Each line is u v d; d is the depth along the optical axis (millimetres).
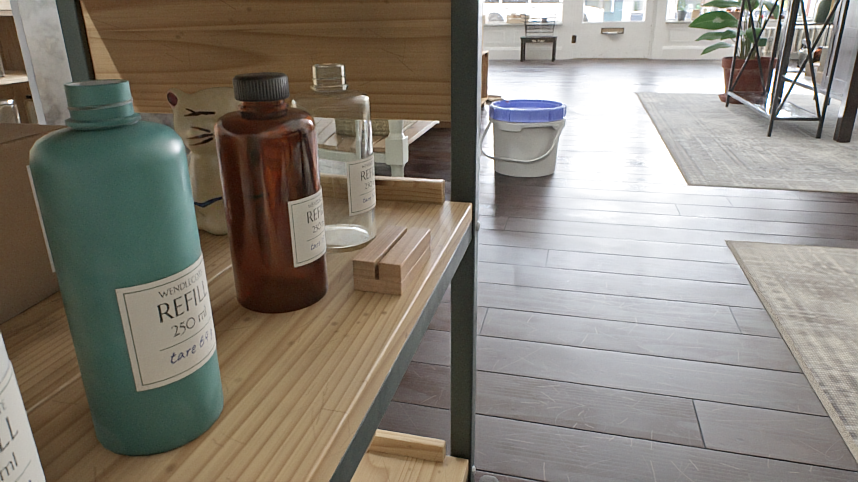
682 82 5232
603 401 1012
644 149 2800
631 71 6221
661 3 7392
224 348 330
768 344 1171
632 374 1085
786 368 1092
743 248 1623
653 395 1025
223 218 493
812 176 2286
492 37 8058
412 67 554
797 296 1350
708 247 1648
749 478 840
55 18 1786
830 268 1489
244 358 320
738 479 839
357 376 302
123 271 221
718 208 1963
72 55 639
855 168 2383
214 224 491
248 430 264
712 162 2522
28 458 177
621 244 1682
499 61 7781
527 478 850
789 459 874
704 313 1295
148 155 216
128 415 241
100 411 244
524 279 1477
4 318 360
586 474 854
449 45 539
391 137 1824
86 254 217
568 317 1290
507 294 1401
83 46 633
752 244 1649
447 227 507
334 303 378
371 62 563
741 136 3009
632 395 1026
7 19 2935
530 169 2361
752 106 3276
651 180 2297
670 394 1026
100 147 208
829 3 3726
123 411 240
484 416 981
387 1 540
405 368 372
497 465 875
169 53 616
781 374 1075
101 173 208
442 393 1043
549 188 2223
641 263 1554
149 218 221
